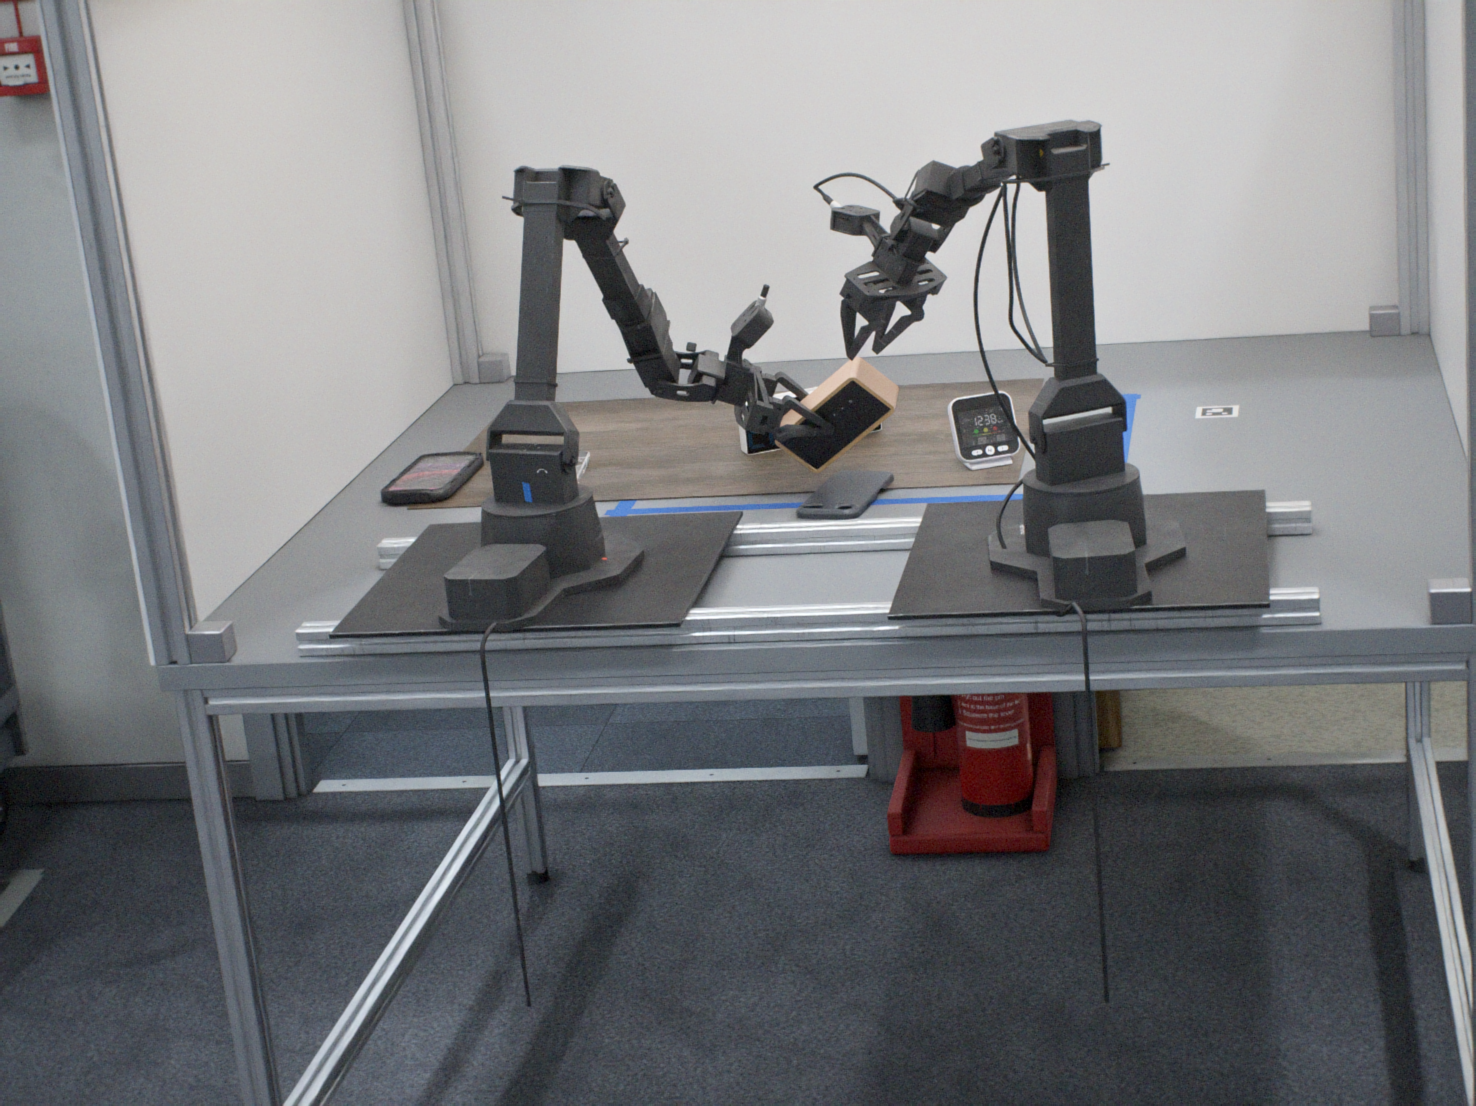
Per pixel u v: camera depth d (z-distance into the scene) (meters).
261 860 4.415
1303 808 4.212
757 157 3.831
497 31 3.839
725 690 2.781
